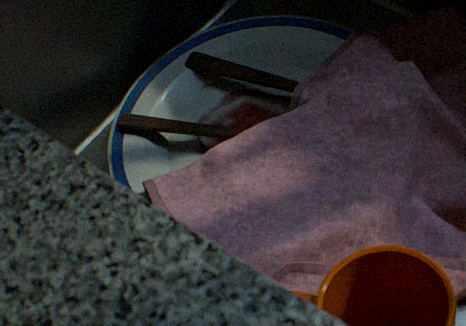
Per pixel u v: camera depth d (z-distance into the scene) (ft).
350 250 1.974
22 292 1.201
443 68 2.268
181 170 2.040
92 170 1.318
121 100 2.294
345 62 2.212
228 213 1.978
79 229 1.258
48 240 1.249
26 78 1.952
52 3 1.914
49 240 1.249
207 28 2.447
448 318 1.584
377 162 2.038
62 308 1.185
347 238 1.960
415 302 1.814
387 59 2.212
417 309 1.836
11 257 1.235
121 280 1.208
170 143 2.174
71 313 1.180
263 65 2.311
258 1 2.500
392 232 1.980
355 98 2.093
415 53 2.344
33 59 1.944
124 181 2.052
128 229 1.255
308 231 1.937
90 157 2.206
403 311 1.866
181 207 1.985
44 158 1.336
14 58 1.889
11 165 1.331
